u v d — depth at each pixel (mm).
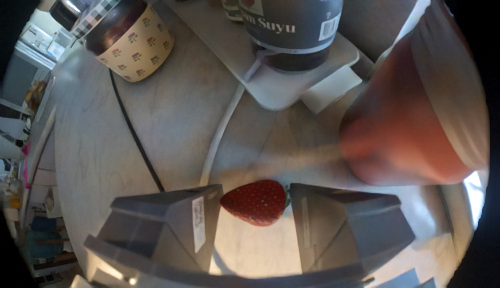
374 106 73
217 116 171
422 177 51
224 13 205
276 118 158
